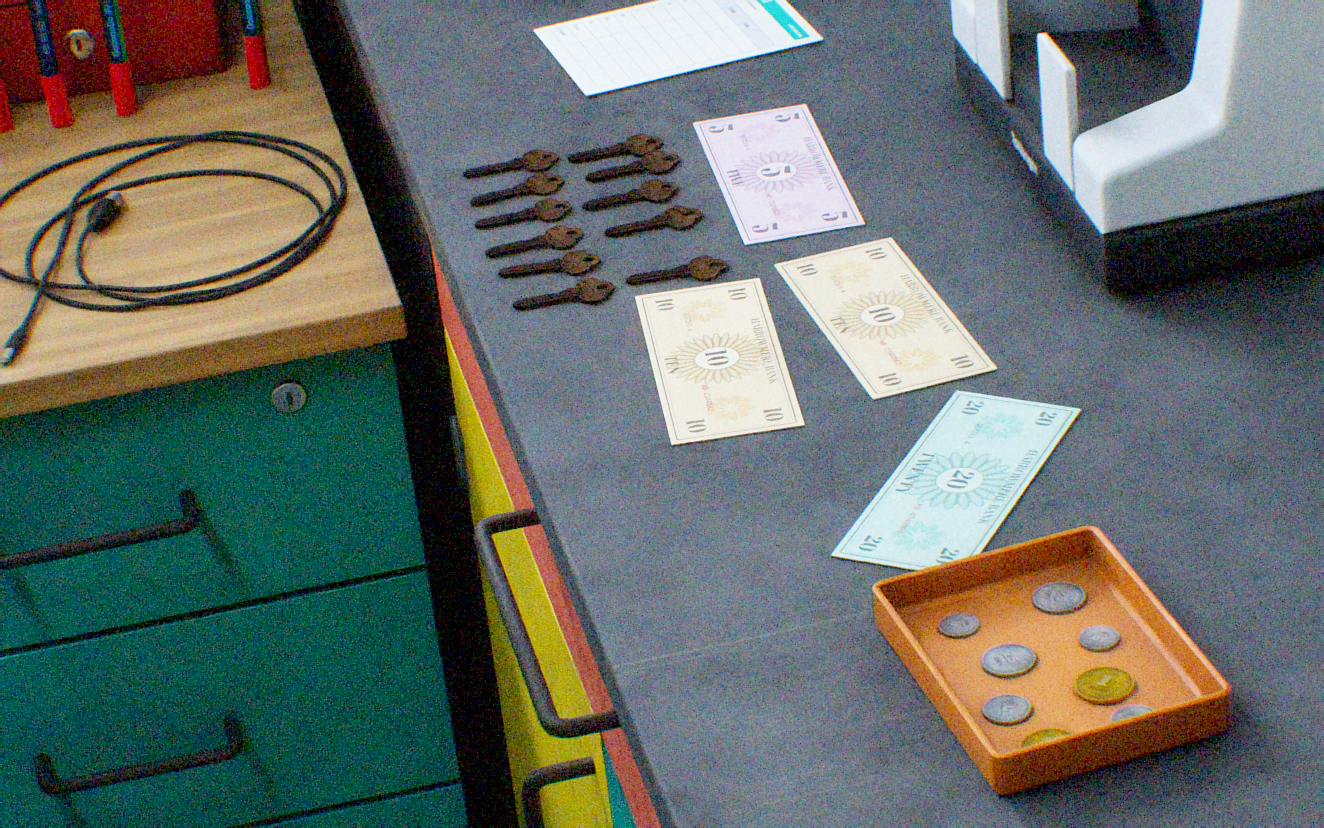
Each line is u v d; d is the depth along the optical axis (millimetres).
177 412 2402
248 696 2515
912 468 1821
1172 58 2067
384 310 2378
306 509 2457
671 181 2112
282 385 2407
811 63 2226
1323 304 1920
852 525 1785
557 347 1962
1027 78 2050
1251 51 1889
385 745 2557
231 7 2809
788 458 1843
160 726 2510
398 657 2526
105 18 2627
